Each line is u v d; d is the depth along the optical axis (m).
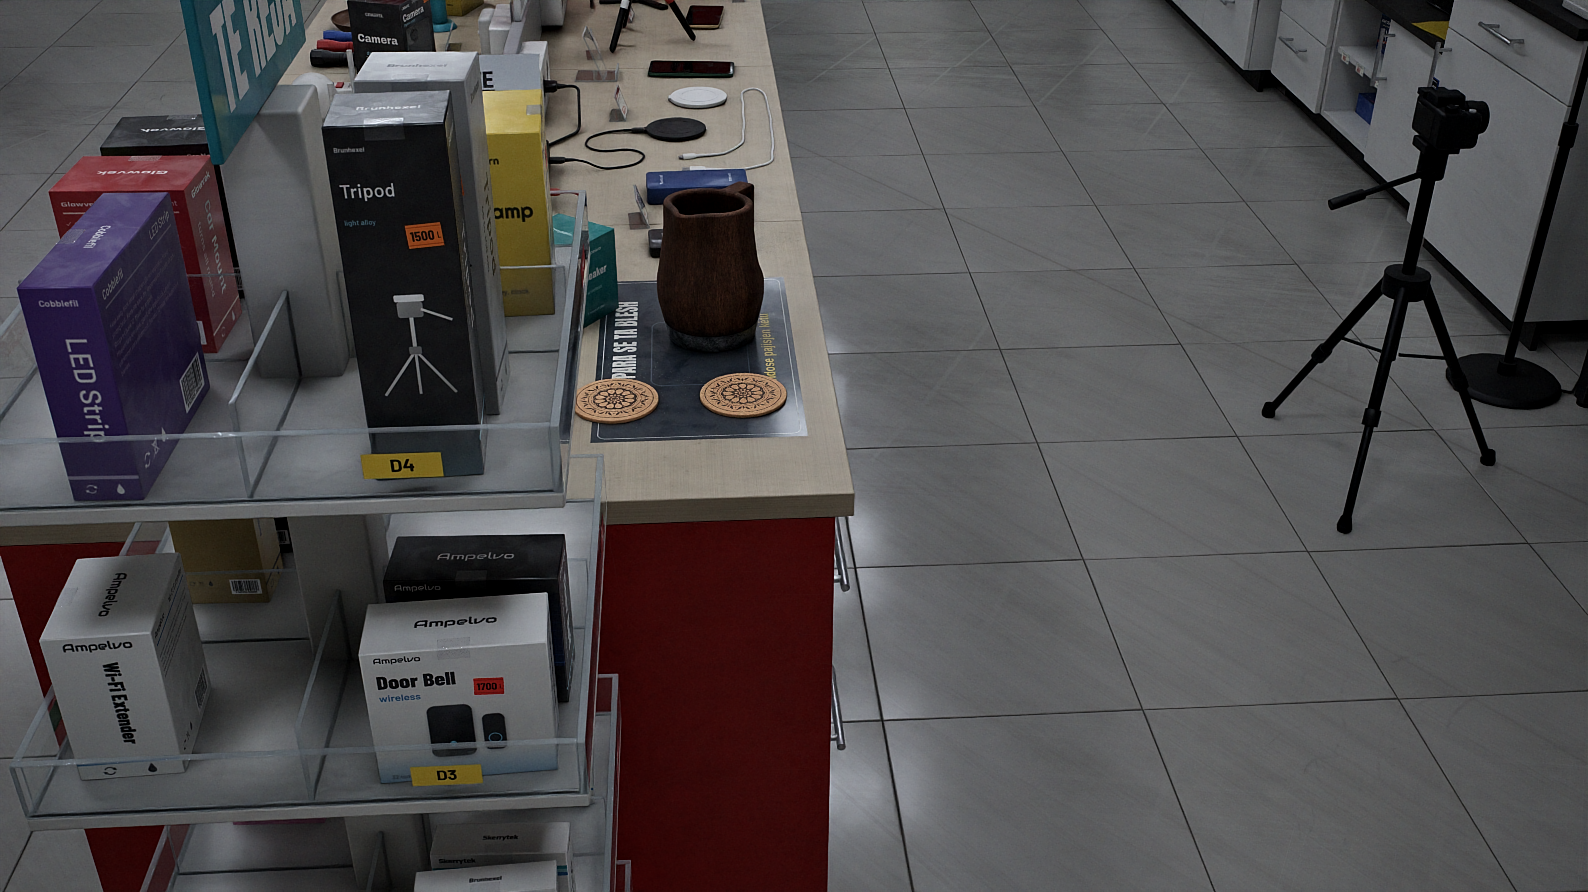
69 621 1.114
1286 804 2.534
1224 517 3.252
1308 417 3.610
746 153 2.517
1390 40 4.596
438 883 1.237
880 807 2.525
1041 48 6.058
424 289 0.966
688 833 1.884
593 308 1.985
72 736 1.141
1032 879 2.394
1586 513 3.269
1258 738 2.669
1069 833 2.477
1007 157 5.044
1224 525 3.227
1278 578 3.067
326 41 2.934
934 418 3.601
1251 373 3.792
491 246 1.077
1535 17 3.700
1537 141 3.708
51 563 1.631
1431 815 2.513
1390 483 3.367
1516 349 3.699
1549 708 2.739
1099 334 3.969
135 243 1.000
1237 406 3.653
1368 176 4.910
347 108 0.936
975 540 3.178
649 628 1.725
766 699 1.787
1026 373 3.791
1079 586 3.043
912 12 6.485
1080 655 2.860
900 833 2.476
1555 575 3.082
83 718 1.134
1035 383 3.747
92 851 1.835
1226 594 3.022
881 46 6.075
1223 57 5.953
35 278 0.943
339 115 0.925
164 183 1.129
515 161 1.175
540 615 1.138
